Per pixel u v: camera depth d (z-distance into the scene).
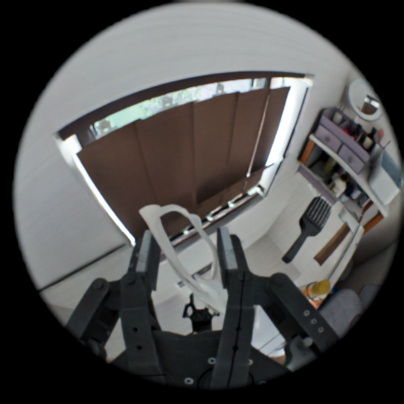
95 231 0.298
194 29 0.144
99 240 0.323
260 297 0.079
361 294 0.418
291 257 0.360
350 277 0.815
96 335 0.053
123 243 0.388
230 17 0.144
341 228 0.410
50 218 0.201
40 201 0.170
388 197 0.364
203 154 0.426
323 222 0.407
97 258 0.359
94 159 0.254
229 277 0.088
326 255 0.369
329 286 0.236
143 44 0.131
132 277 0.078
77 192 0.217
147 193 0.412
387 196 0.367
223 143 0.450
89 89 0.134
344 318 0.366
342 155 0.501
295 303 0.065
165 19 0.115
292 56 0.257
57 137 0.155
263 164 0.694
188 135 0.364
